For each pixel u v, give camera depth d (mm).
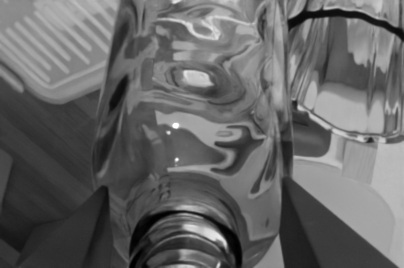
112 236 176
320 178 1367
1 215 3476
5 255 3660
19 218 3437
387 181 1353
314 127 1263
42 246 153
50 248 152
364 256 145
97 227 160
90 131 2747
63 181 3067
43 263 148
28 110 2779
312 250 148
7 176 3035
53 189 3141
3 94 2758
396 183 1349
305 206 161
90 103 2624
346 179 1366
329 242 150
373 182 1368
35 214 3356
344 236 151
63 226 158
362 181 1332
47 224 3363
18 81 1300
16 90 1307
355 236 151
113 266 3476
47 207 3272
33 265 147
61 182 3078
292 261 165
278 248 1352
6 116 2857
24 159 3042
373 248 147
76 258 149
